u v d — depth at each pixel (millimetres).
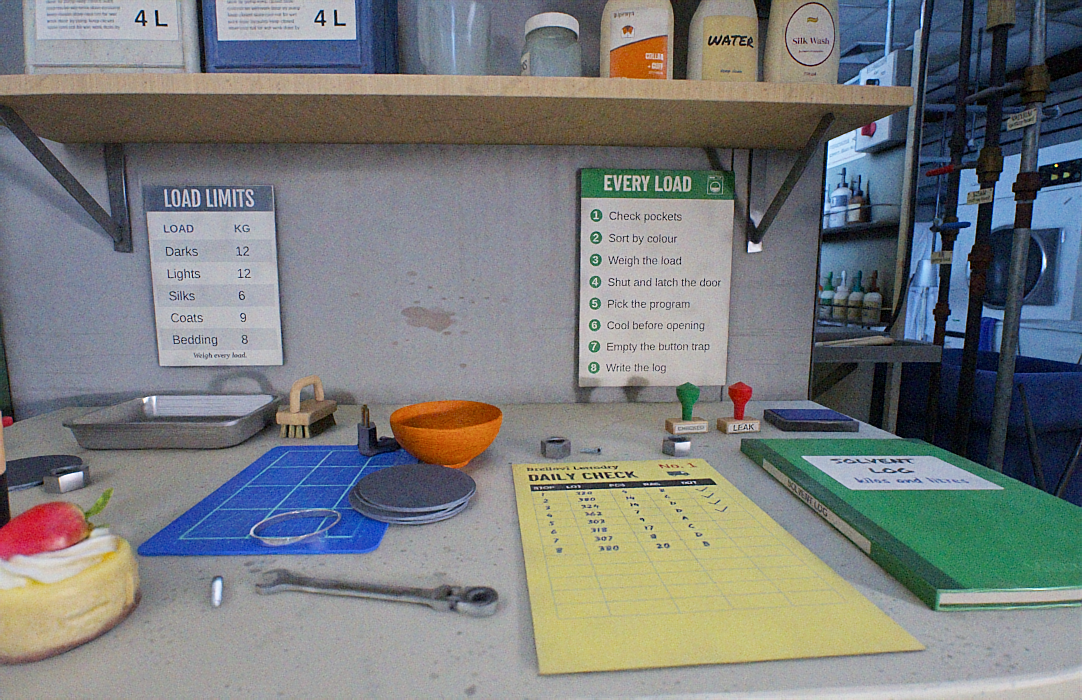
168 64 582
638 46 637
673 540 389
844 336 1255
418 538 395
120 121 648
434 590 319
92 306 785
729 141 751
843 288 1498
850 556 367
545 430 679
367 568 353
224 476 516
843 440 589
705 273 807
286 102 584
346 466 537
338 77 558
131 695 242
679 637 282
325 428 675
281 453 576
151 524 414
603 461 563
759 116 633
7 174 755
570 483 499
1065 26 3353
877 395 1546
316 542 381
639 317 811
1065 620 292
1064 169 3356
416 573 348
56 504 295
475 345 818
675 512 436
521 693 246
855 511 408
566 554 370
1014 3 1049
